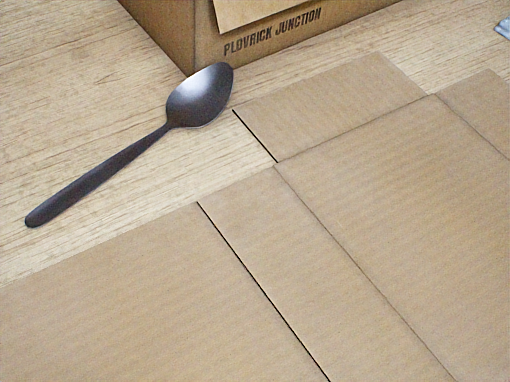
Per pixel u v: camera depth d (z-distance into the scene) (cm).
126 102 50.4
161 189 45.5
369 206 45.2
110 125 48.9
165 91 51.4
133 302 39.6
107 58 53.4
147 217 44.0
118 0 57.6
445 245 43.6
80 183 45.2
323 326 39.5
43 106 49.7
